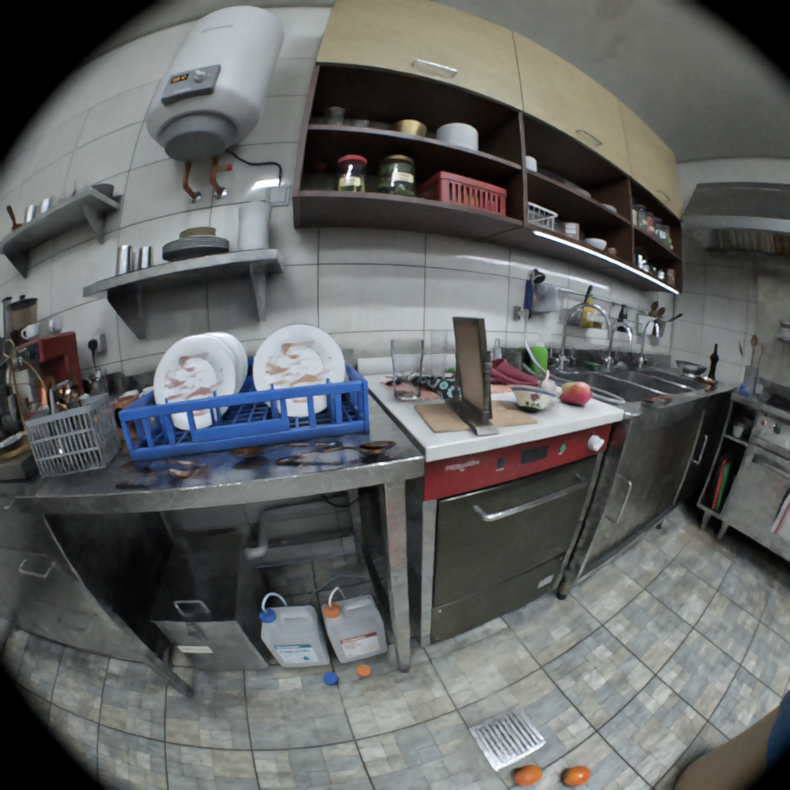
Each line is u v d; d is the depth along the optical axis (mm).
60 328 436
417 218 839
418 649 867
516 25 538
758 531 862
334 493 1212
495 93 607
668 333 1930
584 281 1395
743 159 759
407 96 627
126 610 457
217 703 500
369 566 1021
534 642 867
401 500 525
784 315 960
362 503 1280
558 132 751
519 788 338
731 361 1472
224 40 207
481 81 574
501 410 702
